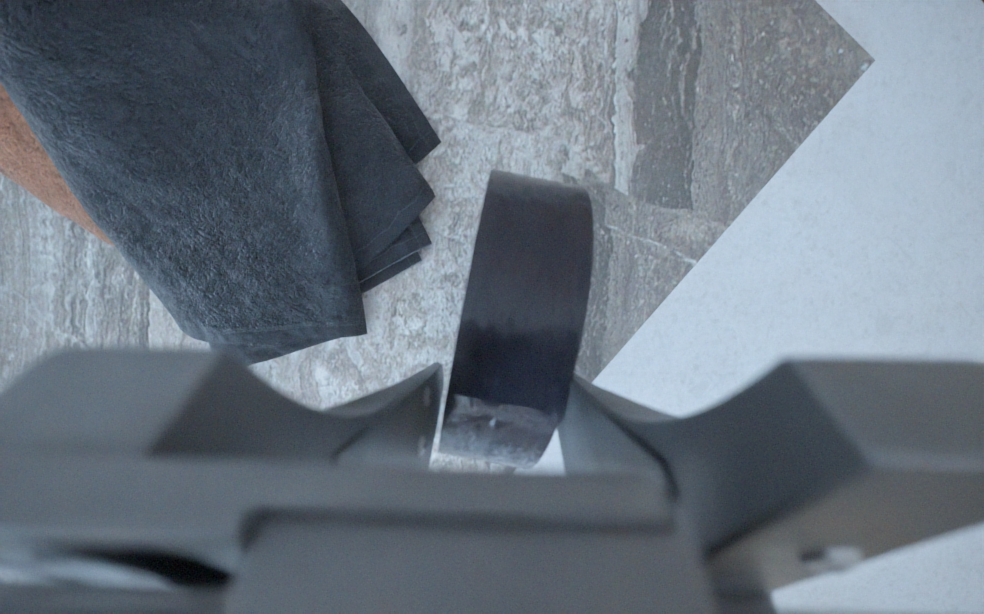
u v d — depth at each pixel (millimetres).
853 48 230
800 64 230
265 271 209
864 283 244
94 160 180
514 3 225
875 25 231
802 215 240
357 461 66
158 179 191
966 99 235
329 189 203
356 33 220
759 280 243
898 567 262
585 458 99
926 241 243
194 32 172
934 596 264
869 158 237
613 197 236
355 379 243
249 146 198
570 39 227
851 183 239
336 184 213
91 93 164
